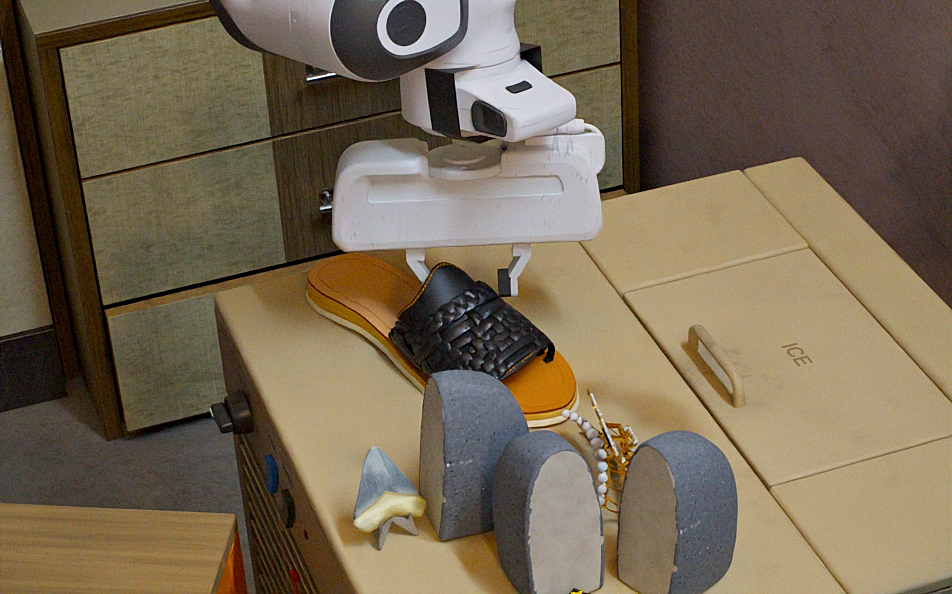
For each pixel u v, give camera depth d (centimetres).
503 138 155.7
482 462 148.7
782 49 220.6
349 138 245.8
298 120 242.4
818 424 160.7
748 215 184.6
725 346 169.4
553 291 176.8
